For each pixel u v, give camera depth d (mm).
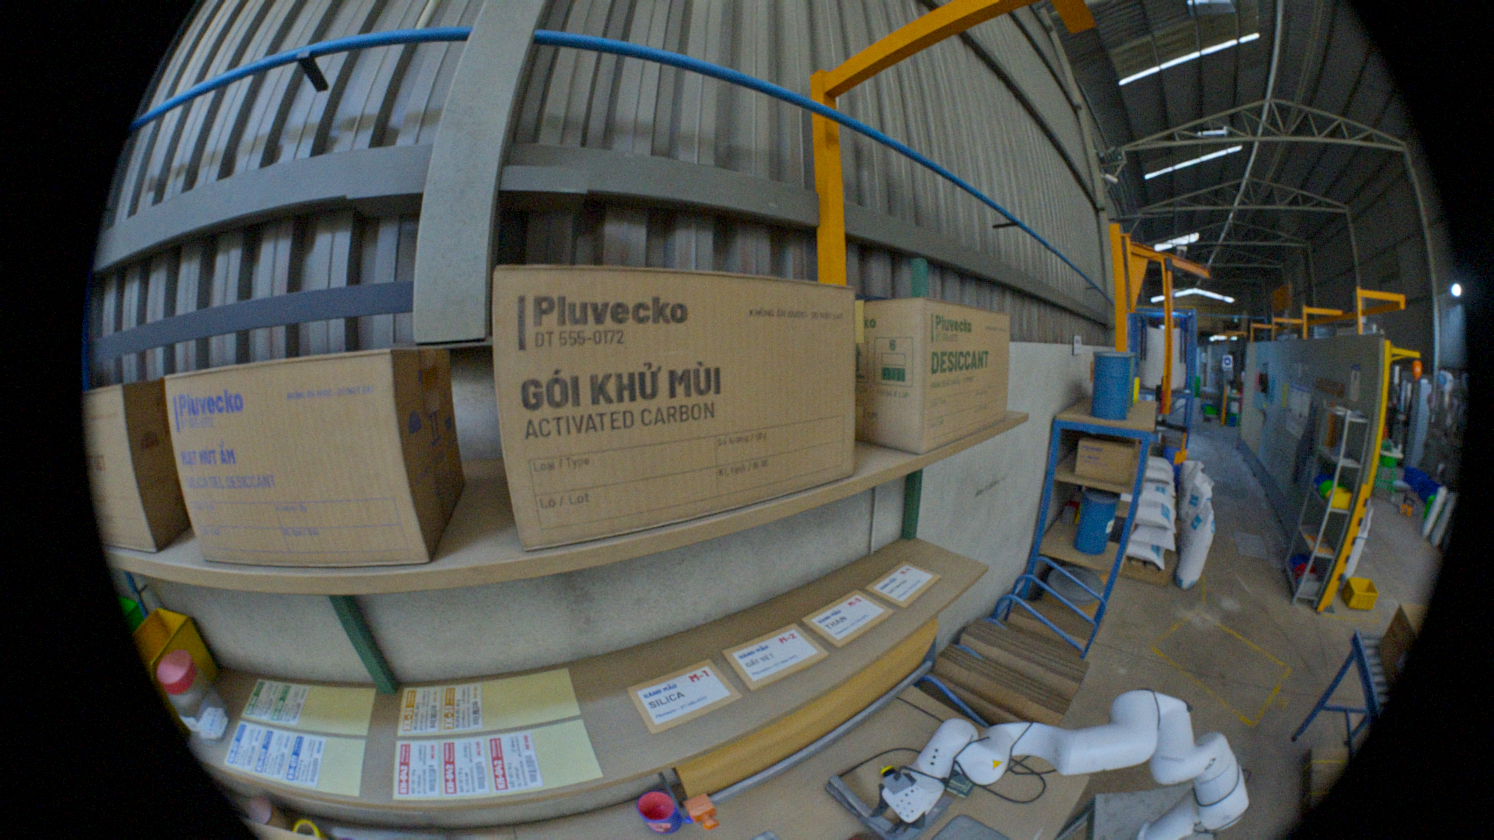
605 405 254
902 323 470
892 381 490
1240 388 9352
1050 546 1758
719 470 308
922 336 449
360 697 224
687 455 292
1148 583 1945
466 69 294
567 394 238
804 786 616
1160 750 201
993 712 824
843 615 647
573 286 234
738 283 306
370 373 156
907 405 473
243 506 82
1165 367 2001
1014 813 400
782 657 539
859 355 532
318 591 114
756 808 548
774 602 707
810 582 778
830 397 372
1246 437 3523
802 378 350
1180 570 1760
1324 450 863
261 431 100
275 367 108
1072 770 265
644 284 262
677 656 539
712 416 302
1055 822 322
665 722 393
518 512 220
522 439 221
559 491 237
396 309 323
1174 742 191
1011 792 467
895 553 877
